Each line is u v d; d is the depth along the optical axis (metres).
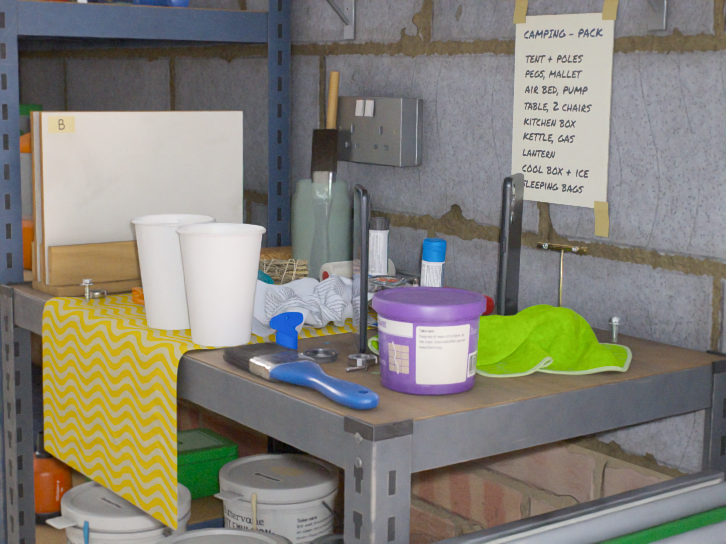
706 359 1.232
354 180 1.742
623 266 1.358
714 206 1.254
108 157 1.569
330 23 1.759
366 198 1.200
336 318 1.321
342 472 1.823
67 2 1.631
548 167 1.433
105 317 1.383
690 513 1.091
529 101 1.449
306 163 1.835
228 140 1.667
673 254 1.301
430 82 1.594
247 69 1.946
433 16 1.579
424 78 1.603
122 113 1.572
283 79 1.835
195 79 2.080
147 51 2.209
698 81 1.258
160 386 1.250
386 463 0.986
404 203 1.656
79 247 1.546
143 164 1.598
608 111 1.354
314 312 1.333
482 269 1.542
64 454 1.462
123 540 1.550
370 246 1.581
